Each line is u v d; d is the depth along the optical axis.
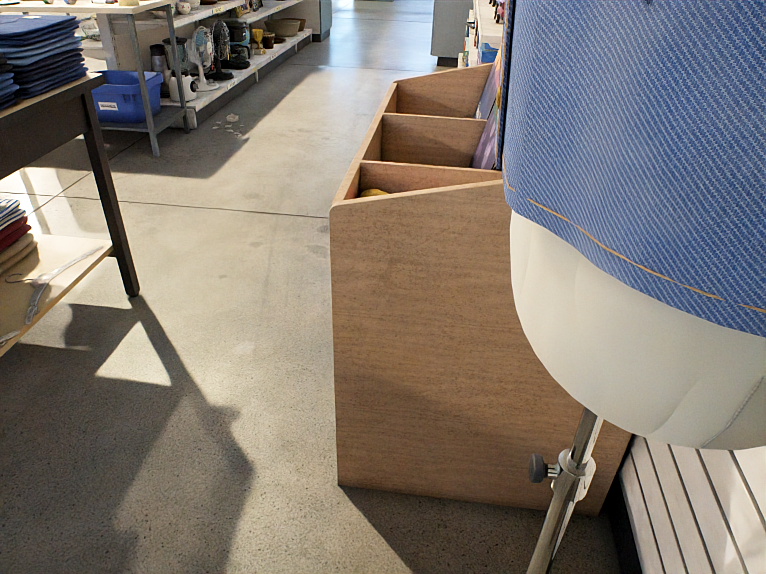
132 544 1.188
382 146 1.420
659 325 0.264
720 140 0.209
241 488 1.319
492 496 1.285
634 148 0.238
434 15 4.977
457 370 1.087
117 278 2.060
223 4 3.841
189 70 4.220
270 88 4.387
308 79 4.660
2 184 2.748
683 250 0.234
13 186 2.730
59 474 1.330
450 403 1.138
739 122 0.202
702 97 0.209
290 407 1.545
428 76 1.635
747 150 0.204
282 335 1.808
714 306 0.234
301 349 1.753
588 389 0.323
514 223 0.421
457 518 1.269
